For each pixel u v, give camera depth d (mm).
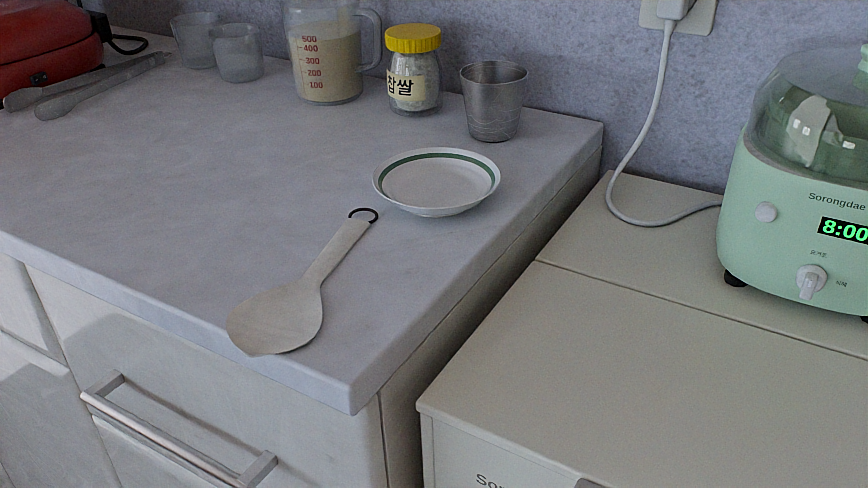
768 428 485
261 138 788
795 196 534
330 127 808
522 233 665
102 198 681
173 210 658
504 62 770
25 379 848
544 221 711
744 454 467
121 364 668
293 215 645
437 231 615
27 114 864
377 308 527
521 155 736
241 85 930
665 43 702
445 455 535
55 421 869
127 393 697
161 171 726
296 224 631
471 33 845
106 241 615
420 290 545
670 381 525
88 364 713
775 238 559
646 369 536
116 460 820
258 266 577
